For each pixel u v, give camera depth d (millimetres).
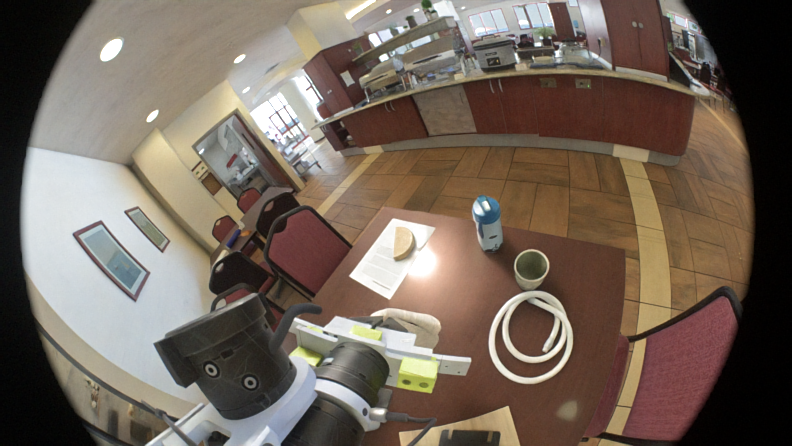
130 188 1263
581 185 1255
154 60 644
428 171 2403
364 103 2589
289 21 1963
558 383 246
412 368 137
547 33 2719
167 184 1928
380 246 795
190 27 707
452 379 374
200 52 1189
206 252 2703
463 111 2022
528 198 1477
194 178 2261
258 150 3480
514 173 1737
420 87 1956
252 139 3192
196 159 2465
